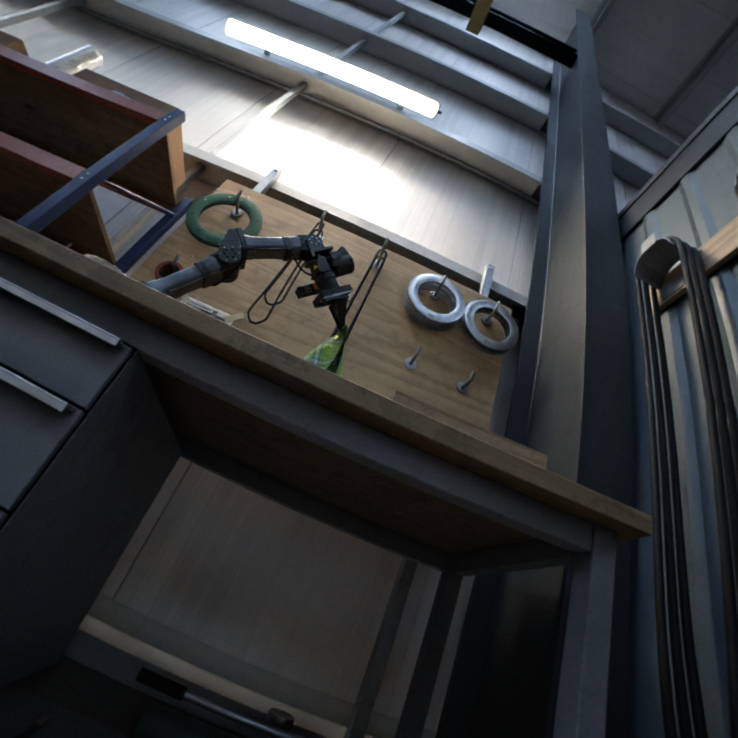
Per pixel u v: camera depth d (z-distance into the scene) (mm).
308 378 607
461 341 1655
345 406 618
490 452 623
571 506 632
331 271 1147
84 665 894
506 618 1127
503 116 3527
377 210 2336
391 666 1235
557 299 1840
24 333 560
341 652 1223
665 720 586
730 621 569
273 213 1746
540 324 1895
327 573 1339
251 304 1485
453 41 4190
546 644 922
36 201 1279
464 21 4888
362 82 2463
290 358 615
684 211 1346
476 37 4036
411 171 2635
